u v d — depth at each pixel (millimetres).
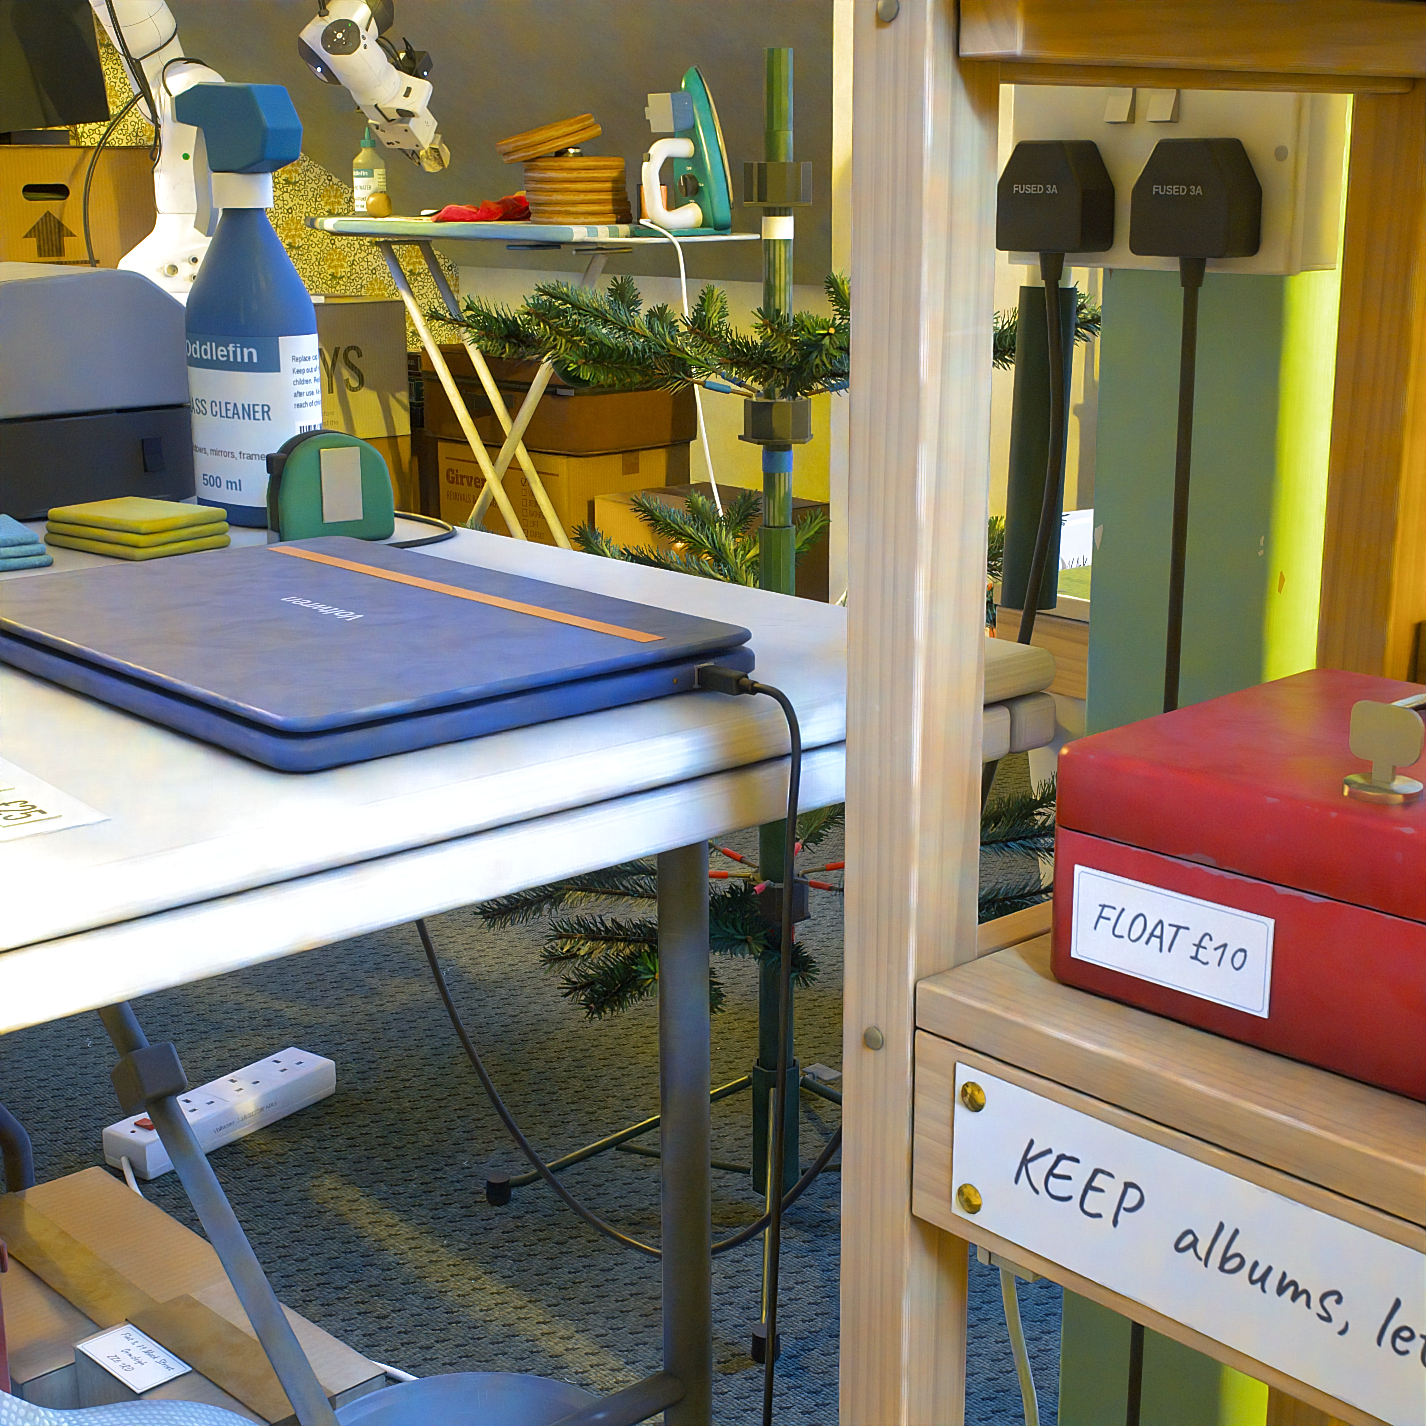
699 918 1007
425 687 804
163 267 3678
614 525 4425
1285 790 611
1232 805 616
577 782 787
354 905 731
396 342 4755
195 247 3695
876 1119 707
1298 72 721
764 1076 1964
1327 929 601
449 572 1029
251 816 721
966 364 647
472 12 4739
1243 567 932
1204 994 634
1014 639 1212
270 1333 983
